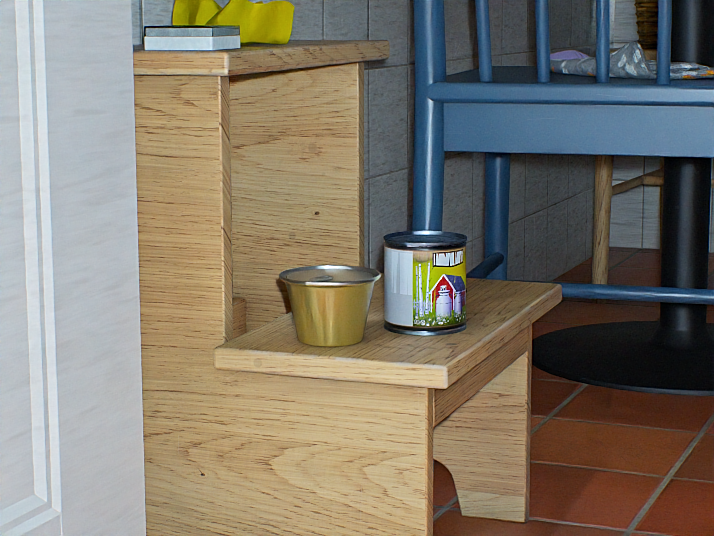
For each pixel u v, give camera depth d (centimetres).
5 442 108.7
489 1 259.4
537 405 211.6
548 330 259.7
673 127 161.6
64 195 112.0
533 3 282.8
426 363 126.9
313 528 135.4
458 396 138.1
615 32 340.0
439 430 165.5
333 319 132.1
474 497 165.3
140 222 136.8
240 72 131.0
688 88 159.5
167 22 161.9
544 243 299.2
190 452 138.6
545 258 300.5
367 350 131.8
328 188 165.7
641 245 345.0
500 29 265.8
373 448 132.2
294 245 168.1
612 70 173.0
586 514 166.6
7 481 109.2
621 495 172.9
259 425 135.7
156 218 136.2
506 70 194.4
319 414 133.5
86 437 116.6
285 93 165.8
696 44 228.6
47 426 112.5
